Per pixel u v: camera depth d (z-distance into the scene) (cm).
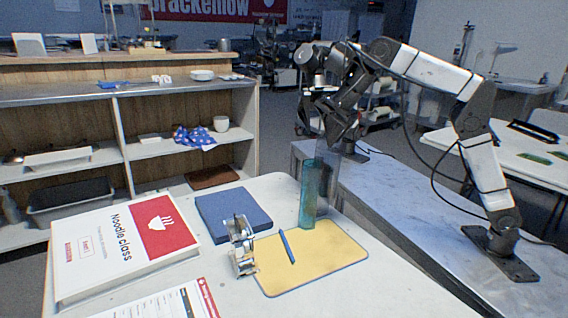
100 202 184.5
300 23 907.9
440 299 64.8
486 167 68.6
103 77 188.1
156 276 67.8
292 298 63.7
